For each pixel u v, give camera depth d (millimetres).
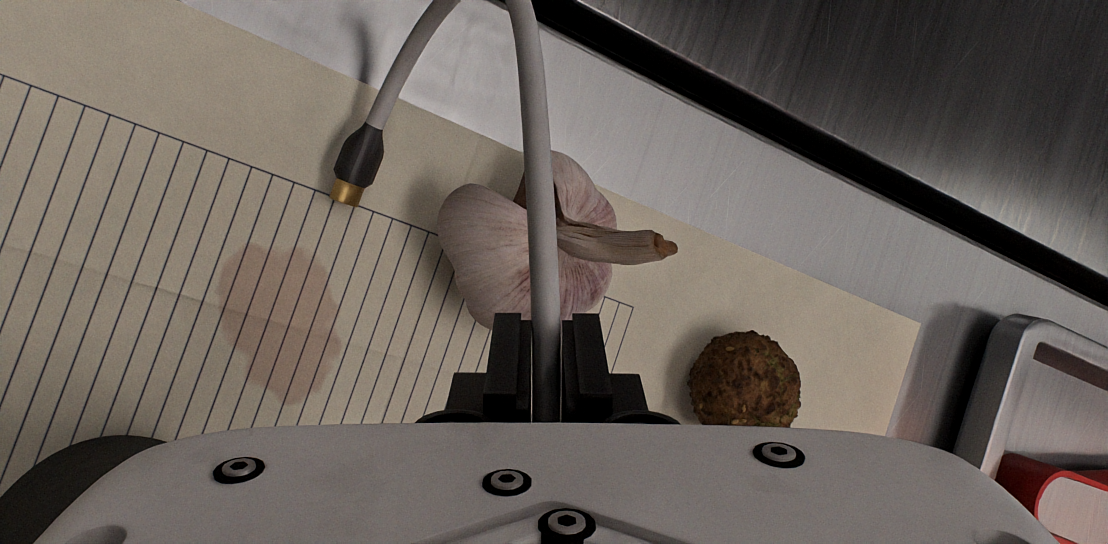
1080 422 435
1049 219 430
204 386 277
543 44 313
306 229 285
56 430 262
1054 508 434
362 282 294
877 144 382
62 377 261
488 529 90
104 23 256
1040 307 434
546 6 331
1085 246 443
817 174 370
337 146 286
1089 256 444
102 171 260
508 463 100
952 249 406
